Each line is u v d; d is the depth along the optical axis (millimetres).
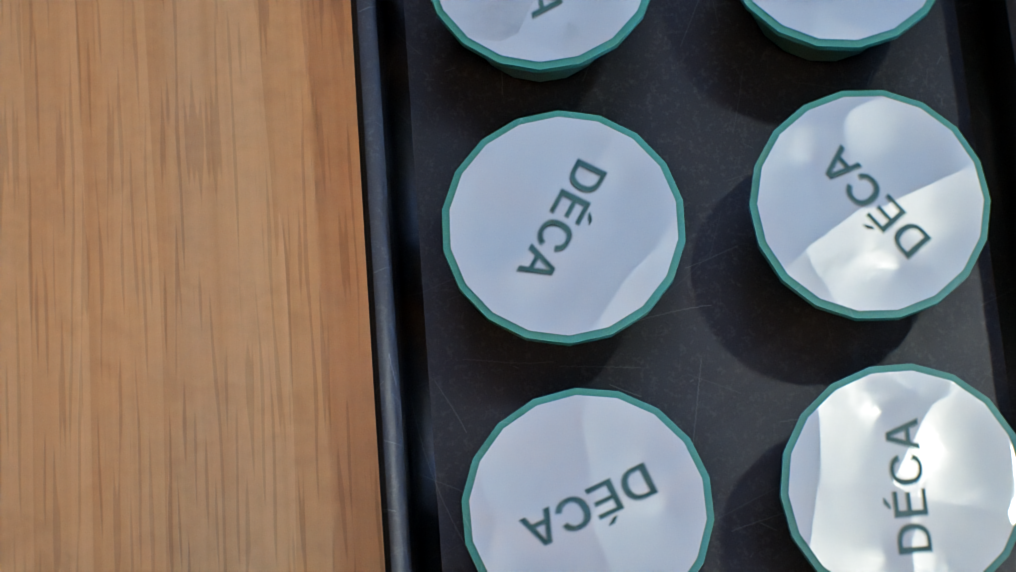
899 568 351
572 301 363
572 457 356
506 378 384
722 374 384
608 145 370
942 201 367
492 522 353
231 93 403
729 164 394
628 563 352
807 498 354
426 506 378
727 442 381
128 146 400
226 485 384
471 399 383
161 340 391
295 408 387
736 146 395
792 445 357
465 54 400
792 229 366
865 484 355
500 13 376
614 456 356
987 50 396
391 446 360
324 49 405
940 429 357
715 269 389
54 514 382
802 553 353
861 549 352
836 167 369
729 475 379
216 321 391
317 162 399
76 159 400
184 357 390
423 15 402
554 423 358
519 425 358
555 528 353
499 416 382
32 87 403
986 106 395
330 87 403
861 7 376
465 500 355
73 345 390
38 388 388
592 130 371
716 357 385
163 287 393
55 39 406
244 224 396
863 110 371
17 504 383
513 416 358
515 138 371
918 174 368
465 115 397
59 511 383
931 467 355
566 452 356
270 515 382
